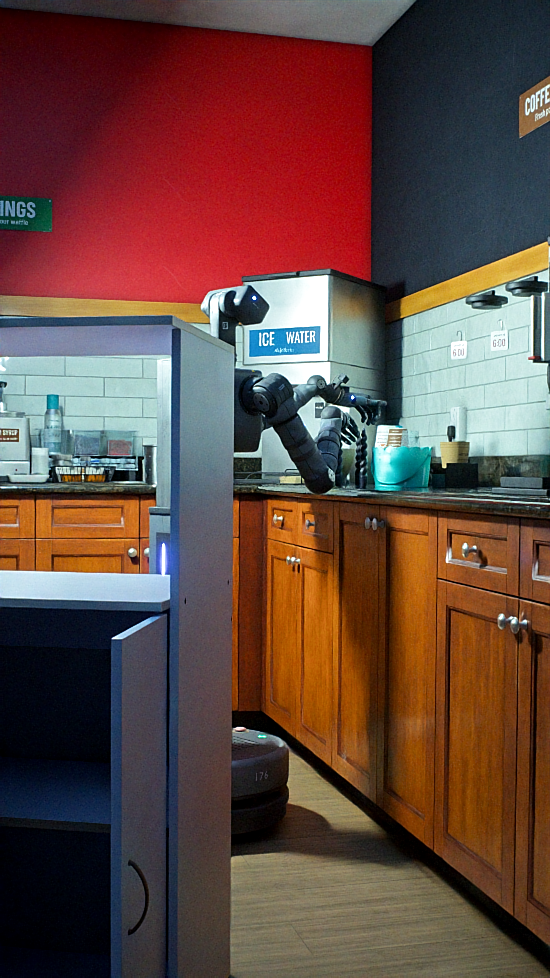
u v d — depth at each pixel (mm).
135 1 4402
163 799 1774
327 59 4803
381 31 4690
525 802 2166
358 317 4348
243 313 3107
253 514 4126
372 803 3256
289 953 2287
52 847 2246
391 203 4631
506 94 3633
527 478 2443
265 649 4087
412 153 4411
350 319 4290
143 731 1639
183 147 4655
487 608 2332
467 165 3921
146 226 4623
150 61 4613
